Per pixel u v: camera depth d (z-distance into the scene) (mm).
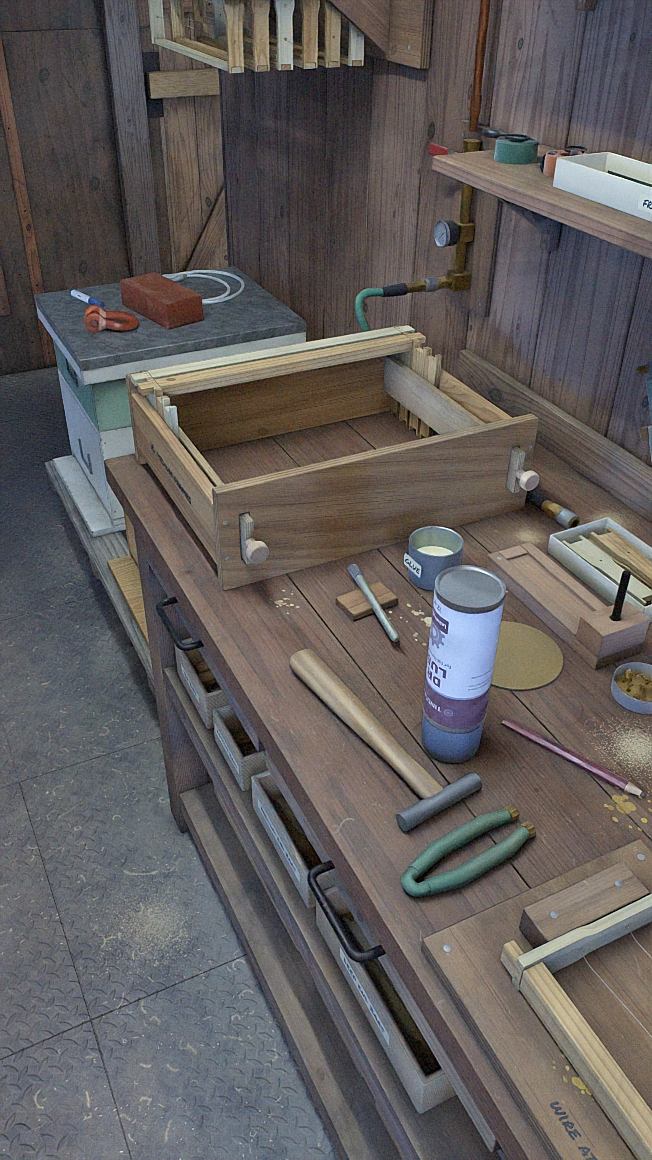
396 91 1733
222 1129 1483
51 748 2143
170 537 1317
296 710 1039
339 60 1676
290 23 1605
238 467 1482
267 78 2208
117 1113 1501
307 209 2193
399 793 944
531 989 731
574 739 1008
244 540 1170
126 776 2077
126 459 1499
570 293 1442
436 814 922
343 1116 1379
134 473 1462
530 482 1297
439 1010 760
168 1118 1496
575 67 1313
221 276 2490
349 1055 1452
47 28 3223
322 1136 1477
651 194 1059
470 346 1726
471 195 1587
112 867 1882
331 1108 1388
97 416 2145
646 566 1233
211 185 3846
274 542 1209
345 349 1472
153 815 1990
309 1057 1449
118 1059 1571
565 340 1481
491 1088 710
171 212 3754
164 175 3665
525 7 1373
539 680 1079
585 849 890
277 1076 1551
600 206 1122
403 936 813
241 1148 1461
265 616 1174
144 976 1692
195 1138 1472
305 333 2248
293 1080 1546
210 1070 1558
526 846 892
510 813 908
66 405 2488
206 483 1195
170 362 2128
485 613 854
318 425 1599
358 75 1839
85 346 2090
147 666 1929
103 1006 1645
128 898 1824
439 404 1459
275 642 1133
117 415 2166
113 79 3355
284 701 1050
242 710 1180
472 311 1691
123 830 1957
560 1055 713
